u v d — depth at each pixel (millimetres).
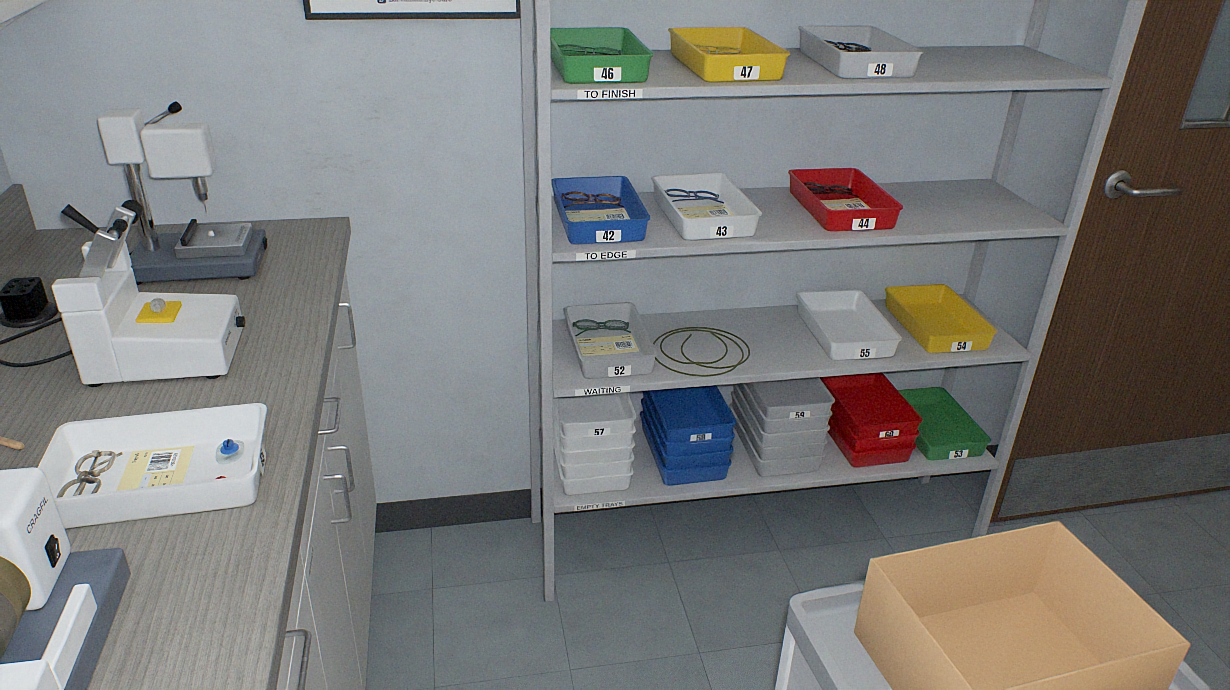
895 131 2148
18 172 1837
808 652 1062
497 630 2168
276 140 1898
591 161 2047
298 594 1232
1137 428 2477
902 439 2243
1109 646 1048
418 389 2258
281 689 1085
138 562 1064
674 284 2244
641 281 2223
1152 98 1967
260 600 1018
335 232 1924
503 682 2038
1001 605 1140
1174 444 2541
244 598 1020
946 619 1117
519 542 2435
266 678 926
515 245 2115
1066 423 2407
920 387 2553
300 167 1935
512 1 1834
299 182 1951
